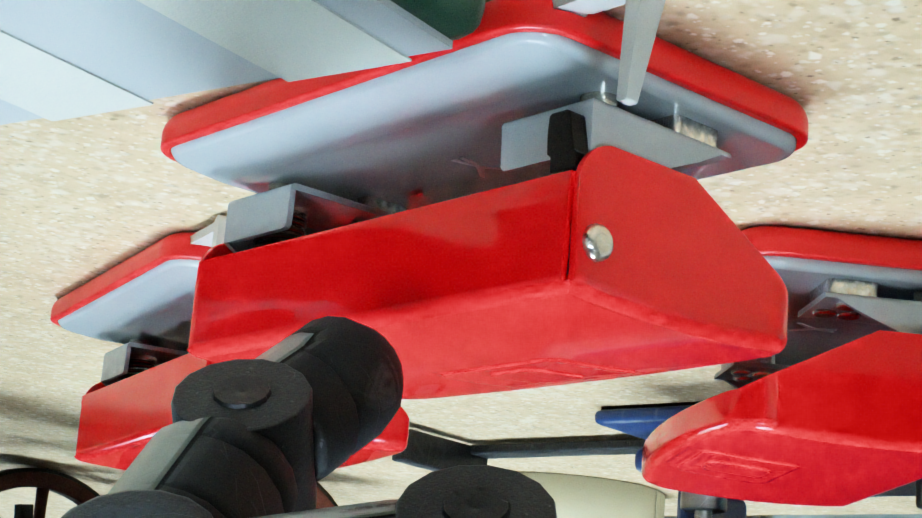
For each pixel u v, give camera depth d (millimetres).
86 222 397
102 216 391
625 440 616
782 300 277
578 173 250
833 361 350
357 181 318
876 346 352
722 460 384
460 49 258
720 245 268
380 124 288
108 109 240
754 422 347
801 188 332
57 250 424
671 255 260
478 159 301
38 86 233
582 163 251
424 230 272
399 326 277
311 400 231
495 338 277
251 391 231
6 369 588
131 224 395
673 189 263
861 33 259
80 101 237
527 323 266
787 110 280
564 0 247
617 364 293
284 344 245
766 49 267
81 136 336
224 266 313
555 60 255
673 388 531
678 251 261
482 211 263
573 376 303
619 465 691
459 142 293
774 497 428
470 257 262
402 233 276
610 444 619
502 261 257
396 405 248
